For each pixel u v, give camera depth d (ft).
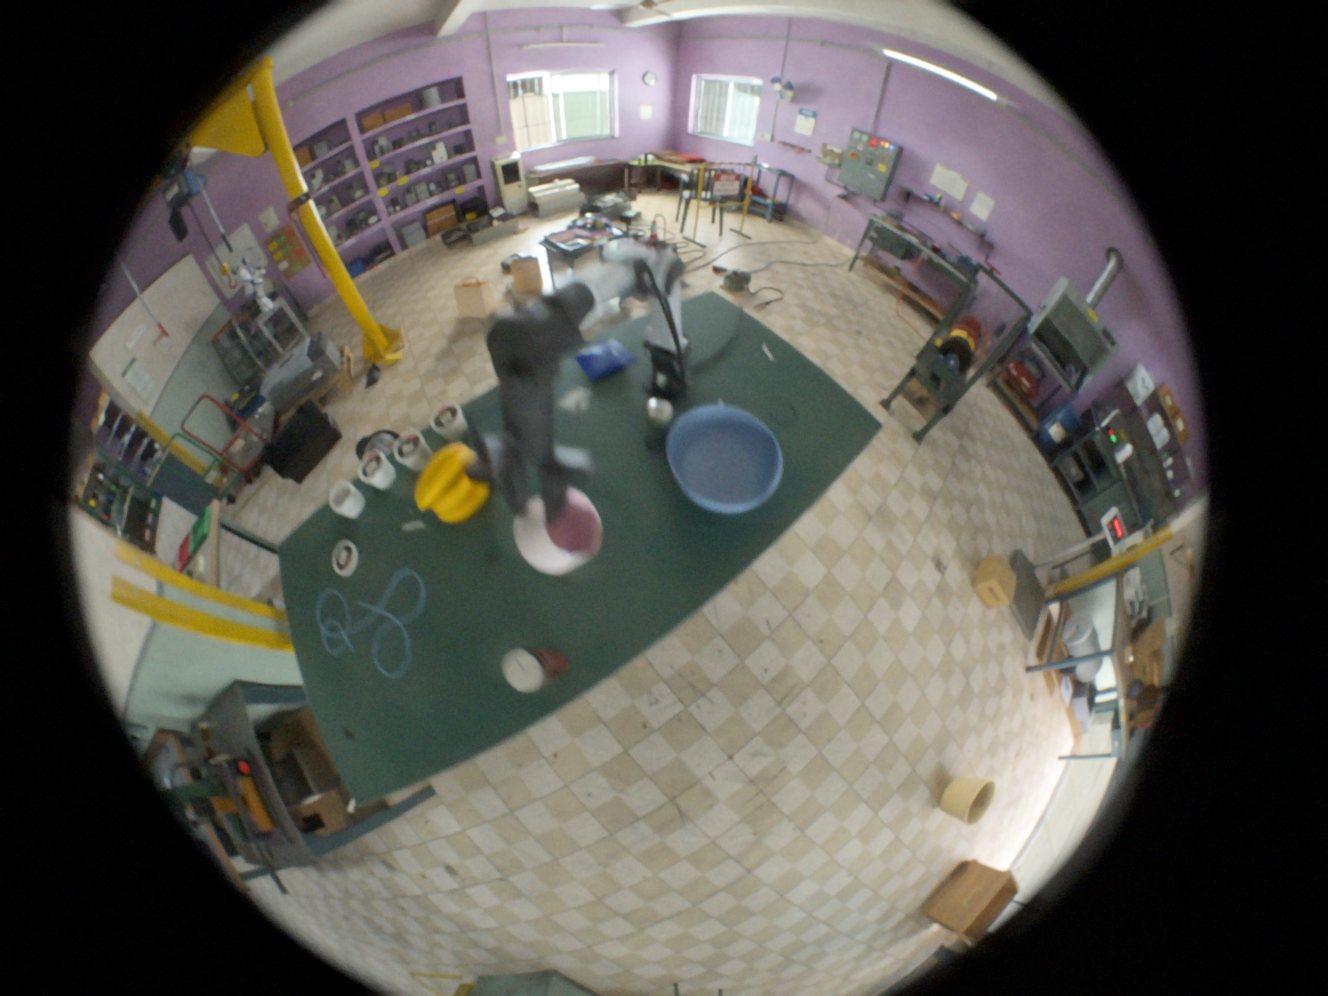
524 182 10.193
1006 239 4.279
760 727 3.501
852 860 2.115
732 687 3.791
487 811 2.792
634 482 2.255
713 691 3.774
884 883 1.605
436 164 7.911
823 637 4.050
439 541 2.025
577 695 1.621
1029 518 4.808
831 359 6.801
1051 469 5.624
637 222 10.549
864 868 1.951
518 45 4.625
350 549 1.930
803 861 2.299
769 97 7.133
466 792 2.903
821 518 4.928
